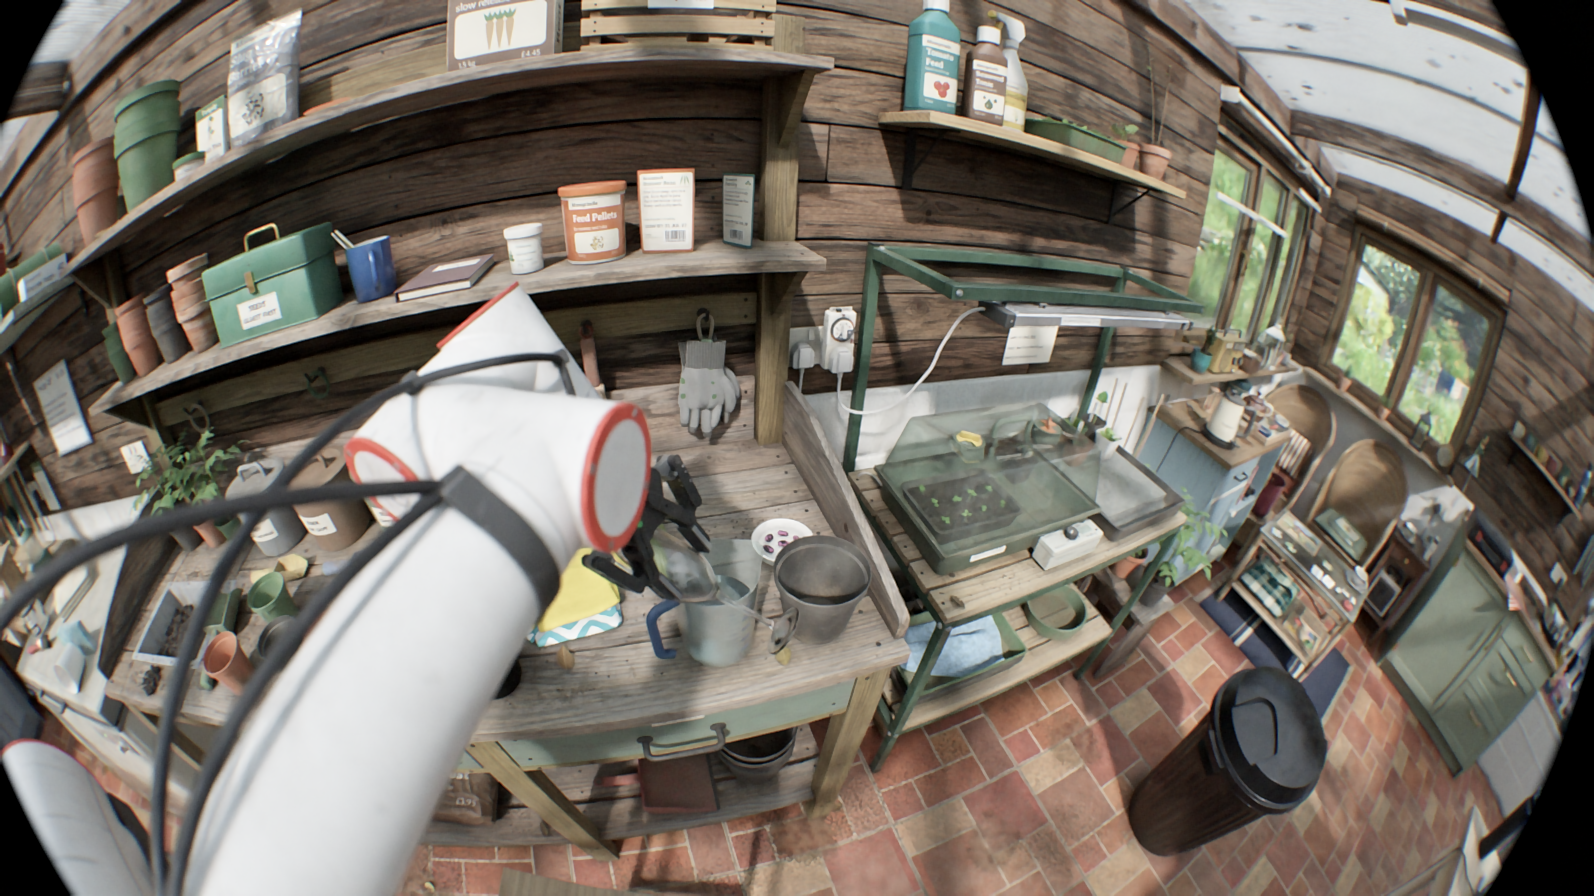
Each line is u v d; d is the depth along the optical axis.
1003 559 0.990
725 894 0.953
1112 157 0.836
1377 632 1.202
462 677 0.145
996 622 1.339
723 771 1.107
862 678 0.704
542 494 0.209
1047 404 1.430
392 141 0.599
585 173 0.761
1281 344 1.670
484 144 0.671
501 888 0.426
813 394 1.158
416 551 0.157
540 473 0.213
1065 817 1.078
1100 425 1.288
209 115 0.334
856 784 1.247
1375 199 1.132
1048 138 0.830
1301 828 0.713
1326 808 0.715
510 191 0.732
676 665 0.639
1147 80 0.909
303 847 0.065
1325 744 0.571
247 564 0.637
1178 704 1.339
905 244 1.018
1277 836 0.743
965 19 0.758
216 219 0.486
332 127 0.465
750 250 0.793
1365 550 1.403
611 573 0.407
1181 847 0.798
